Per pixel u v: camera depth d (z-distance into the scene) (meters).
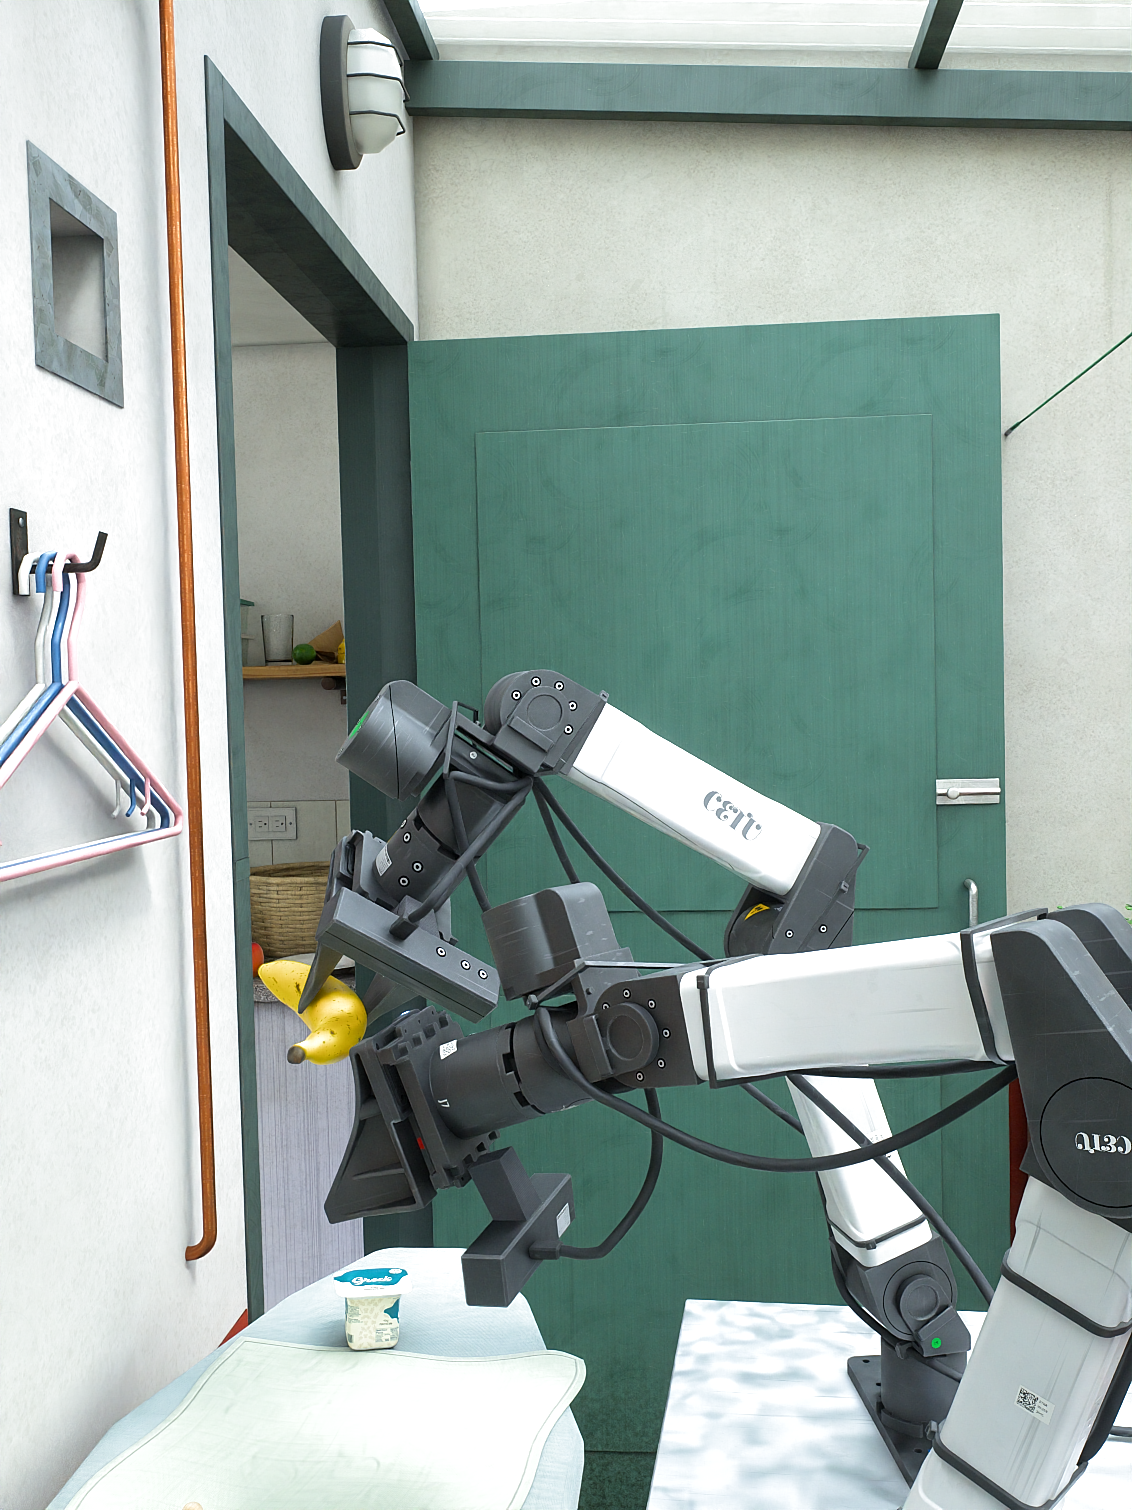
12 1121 0.997
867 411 2.349
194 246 1.403
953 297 2.476
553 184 2.528
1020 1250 0.645
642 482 2.383
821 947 1.002
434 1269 1.378
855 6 2.469
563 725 0.961
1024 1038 0.619
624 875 2.415
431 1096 0.839
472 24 2.528
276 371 3.244
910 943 0.689
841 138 2.481
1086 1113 0.603
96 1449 1.060
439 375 2.409
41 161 1.068
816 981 0.707
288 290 2.114
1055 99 2.379
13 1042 1.001
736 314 2.510
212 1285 1.392
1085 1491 0.992
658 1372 2.448
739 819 1.007
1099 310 2.455
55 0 1.103
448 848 0.985
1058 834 2.501
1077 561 2.477
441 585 2.425
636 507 2.386
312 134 1.857
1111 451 2.464
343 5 2.041
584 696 0.971
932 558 2.347
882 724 2.366
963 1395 0.669
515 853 2.430
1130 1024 0.609
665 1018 0.756
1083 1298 0.628
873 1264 1.034
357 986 2.512
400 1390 1.136
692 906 2.407
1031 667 2.492
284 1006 2.737
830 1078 1.030
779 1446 1.061
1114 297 2.452
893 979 0.681
